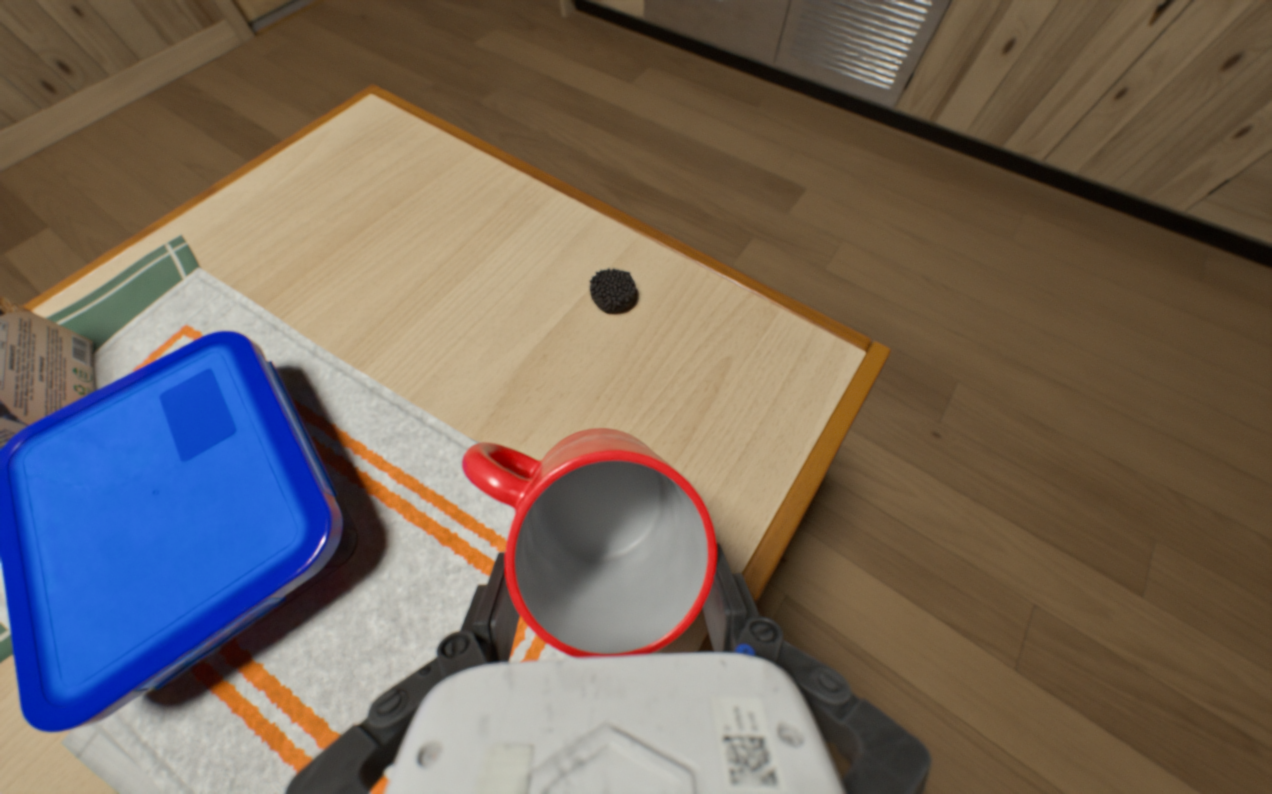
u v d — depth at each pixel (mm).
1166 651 979
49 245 1584
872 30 1516
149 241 560
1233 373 1271
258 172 613
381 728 124
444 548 388
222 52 2098
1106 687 952
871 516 1117
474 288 516
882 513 1120
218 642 311
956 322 1365
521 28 2155
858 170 1671
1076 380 1271
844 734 125
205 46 2042
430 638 358
